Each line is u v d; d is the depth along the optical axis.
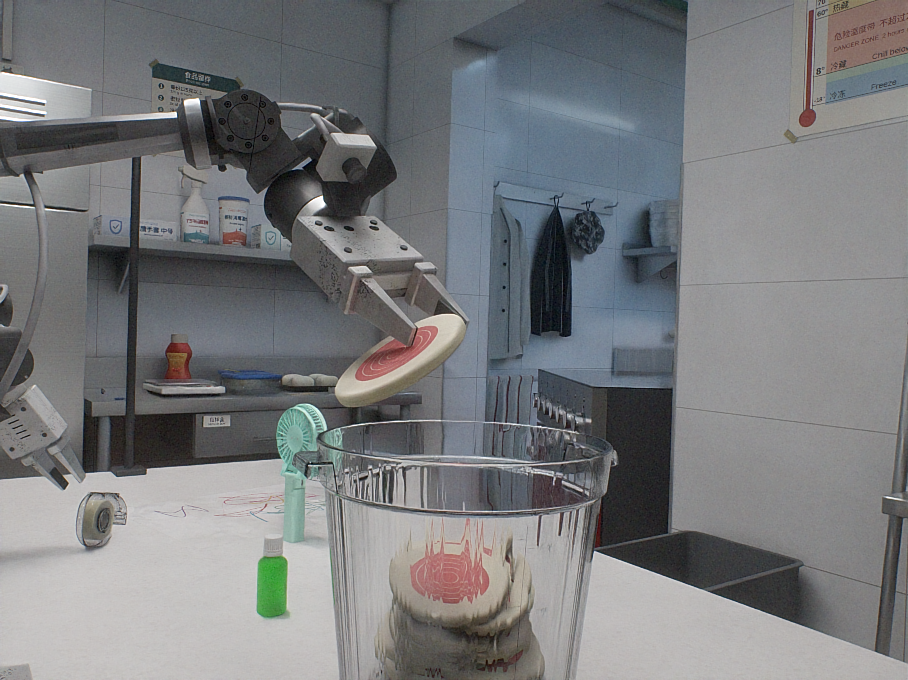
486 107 2.789
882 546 1.487
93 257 2.455
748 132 1.740
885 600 1.357
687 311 1.867
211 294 2.677
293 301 2.856
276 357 2.823
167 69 2.569
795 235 1.644
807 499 1.612
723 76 1.797
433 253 2.772
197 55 2.627
